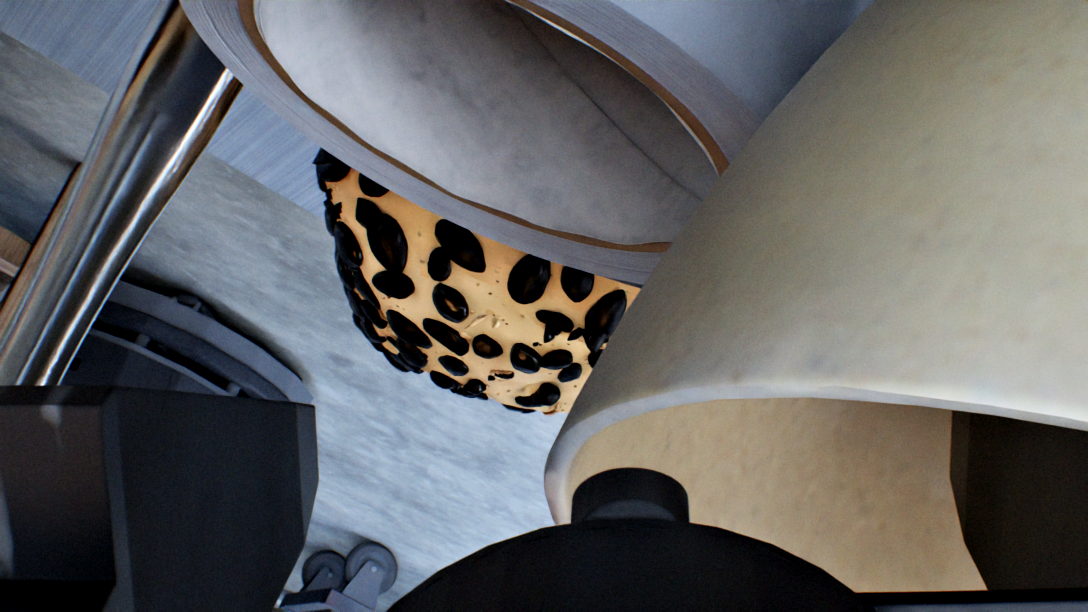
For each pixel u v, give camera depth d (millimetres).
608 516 184
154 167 408
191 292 4033
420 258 454
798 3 324
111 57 542
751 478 291
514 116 400
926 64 201
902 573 311
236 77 389
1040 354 169
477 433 4068
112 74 552
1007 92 189
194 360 3999
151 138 408
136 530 219
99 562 211
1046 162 180
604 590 170
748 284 197
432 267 452
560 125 400
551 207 393
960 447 277
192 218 3638
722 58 314
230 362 3984
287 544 269
